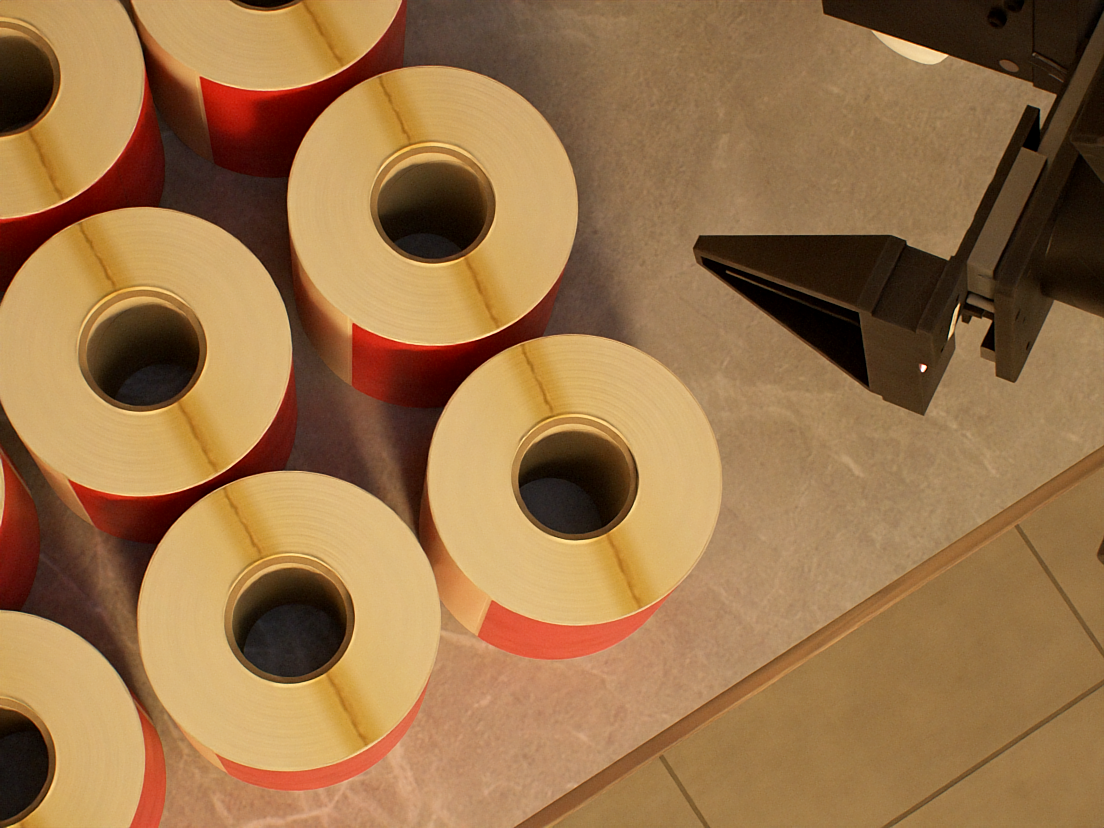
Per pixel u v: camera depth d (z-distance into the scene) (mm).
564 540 862
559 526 969
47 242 871
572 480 969
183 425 861
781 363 989
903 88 1016
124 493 855
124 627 950
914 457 985
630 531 865
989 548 1802
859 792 1760
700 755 1757
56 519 956
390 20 896
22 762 937
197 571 851
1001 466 987
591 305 988
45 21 887
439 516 861
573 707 956
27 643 843
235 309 871
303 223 879
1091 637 1794
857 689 1775
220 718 842
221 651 847
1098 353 999
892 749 1768
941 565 978
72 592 951
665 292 991
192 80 900
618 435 874
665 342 987
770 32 1017
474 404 870
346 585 854
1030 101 1019
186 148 989
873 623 1785
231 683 845
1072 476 989
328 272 876
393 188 914
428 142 888
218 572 852
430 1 1009
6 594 907
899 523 979
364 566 856
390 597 854
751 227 999
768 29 1017
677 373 985
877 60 1018
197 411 863
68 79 883
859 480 982
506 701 954
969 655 1785
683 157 1003
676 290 992
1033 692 1783
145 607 848
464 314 876
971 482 985
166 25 890
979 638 1788
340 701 846
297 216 879
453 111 891
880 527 978
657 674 961
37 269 869
